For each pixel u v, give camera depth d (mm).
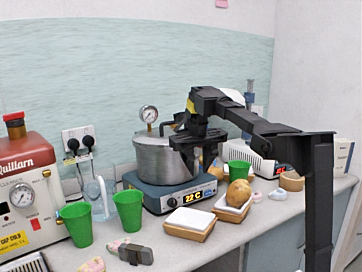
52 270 554
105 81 847
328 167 370
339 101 1173
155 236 741
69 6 648
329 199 388
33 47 639
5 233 564
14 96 669
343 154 1138
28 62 650
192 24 951
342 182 1165
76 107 822
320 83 1203
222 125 1315
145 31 848
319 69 1176
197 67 1067
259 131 403
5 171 510
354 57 1036
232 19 1060
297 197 998
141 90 956
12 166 517
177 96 1073
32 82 687
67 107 801
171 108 1082
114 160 1015
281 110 1425
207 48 1052
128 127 993
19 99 683
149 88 974
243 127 462
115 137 975
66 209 651
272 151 382
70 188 922
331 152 366
